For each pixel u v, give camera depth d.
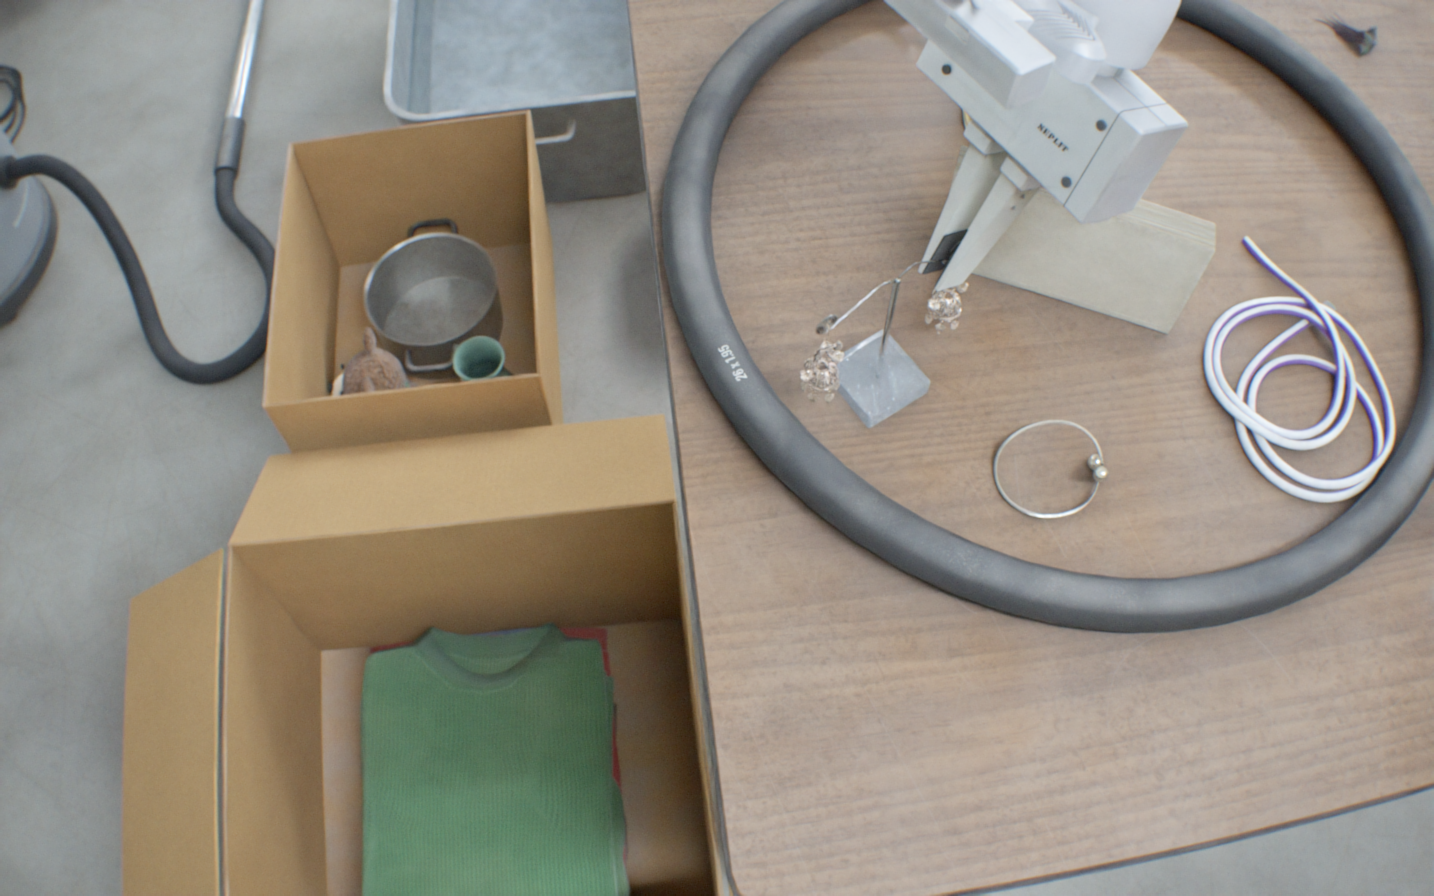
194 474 1.612
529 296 1.742
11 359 1.705
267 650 1.274
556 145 1.698
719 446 0.797
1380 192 0.909
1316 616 0.737
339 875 1.357
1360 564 0.754
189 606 1.200
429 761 1.275
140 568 1.544
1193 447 0.796
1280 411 0.809
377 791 1.251
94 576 1.537
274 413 1.356
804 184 0.899
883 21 0.985
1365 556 0.731
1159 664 0.724
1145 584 0.716
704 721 1.458
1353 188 0.909
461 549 1.266
